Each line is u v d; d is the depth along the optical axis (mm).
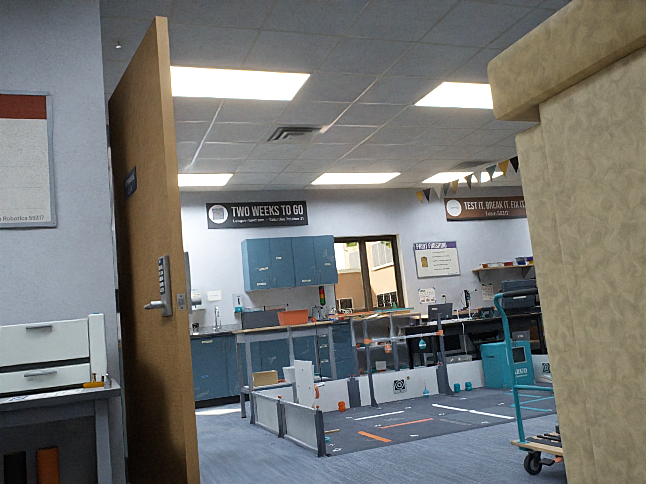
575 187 175
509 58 193
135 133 2569
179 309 2132
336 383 6075
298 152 7092
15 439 2327
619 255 161
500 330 9853
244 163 7315
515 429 4237
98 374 2051
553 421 4378
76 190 2558
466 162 8414
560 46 172
